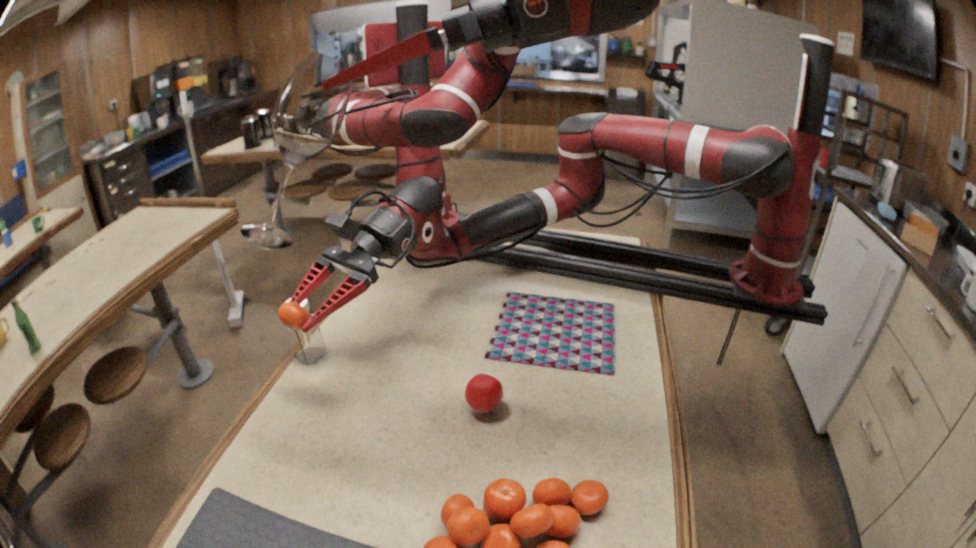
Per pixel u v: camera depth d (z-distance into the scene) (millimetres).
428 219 808
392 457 627
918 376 838
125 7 2475
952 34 771
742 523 1163
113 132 2841
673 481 578
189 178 3563
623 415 696
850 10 1656
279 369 784
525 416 702
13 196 1829
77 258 1214
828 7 1910
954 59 833
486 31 397
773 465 1345
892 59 1291
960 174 990
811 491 1209
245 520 499
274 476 577
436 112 714
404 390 751
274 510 525
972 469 469
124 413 1488
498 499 495
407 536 513
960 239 1012
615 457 624
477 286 1040
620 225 3143
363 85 4356
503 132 4365
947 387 686
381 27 914
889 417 947
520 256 1091
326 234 3032
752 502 1226
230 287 2098
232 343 1976
